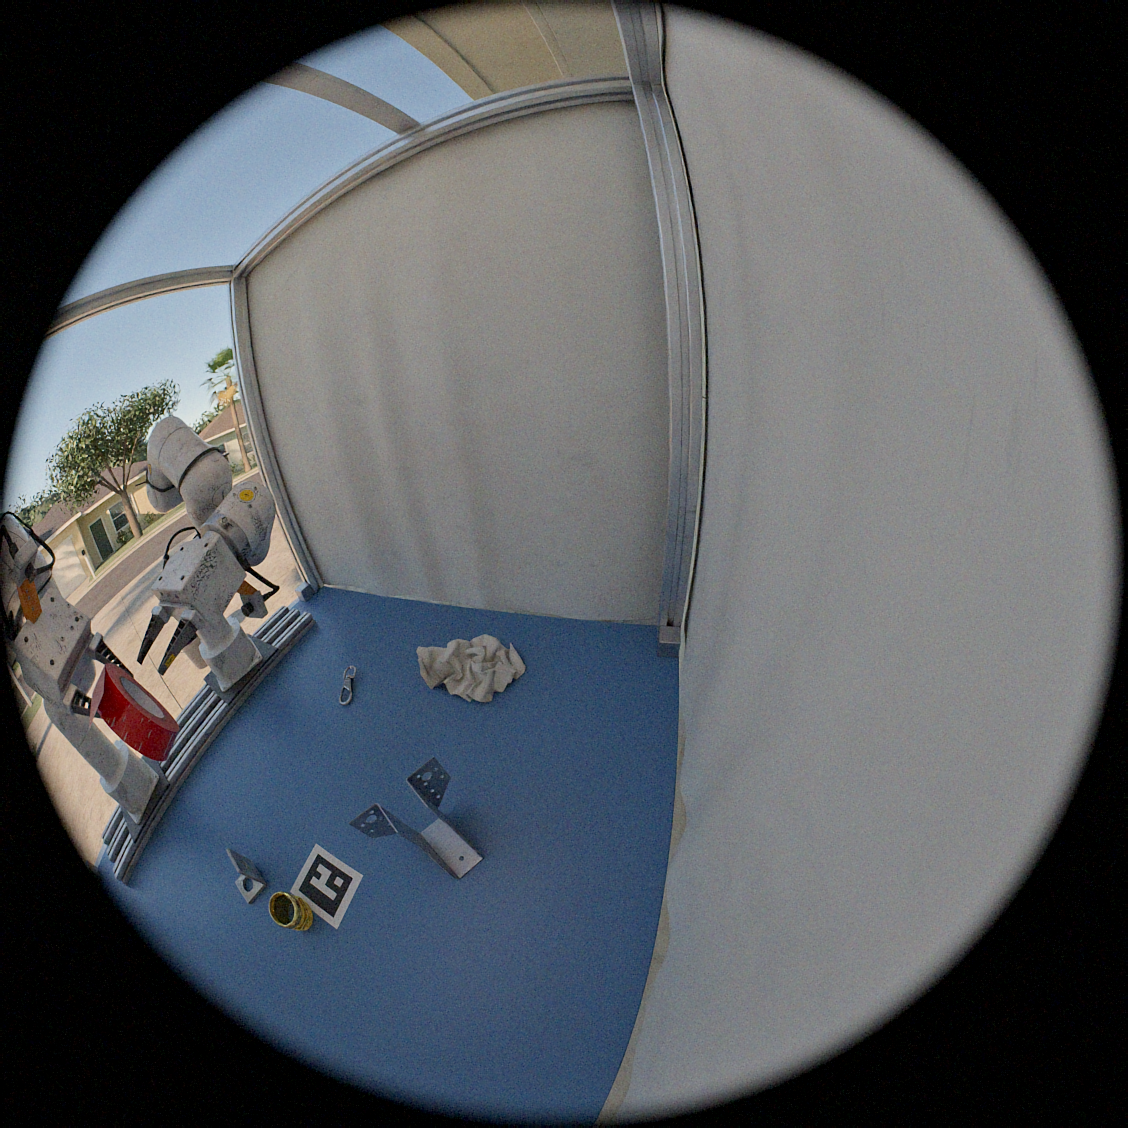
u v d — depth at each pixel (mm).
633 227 299
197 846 186
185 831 195
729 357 239
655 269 330
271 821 283
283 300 425
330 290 407
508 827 330
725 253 187
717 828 167
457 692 505
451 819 337
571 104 175
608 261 333
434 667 554
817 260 79
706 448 412
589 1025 111
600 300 366
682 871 213
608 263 335
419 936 198
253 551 334
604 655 568
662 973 150
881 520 68
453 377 469
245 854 220
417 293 403
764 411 168
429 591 728
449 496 586
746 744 179
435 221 328
